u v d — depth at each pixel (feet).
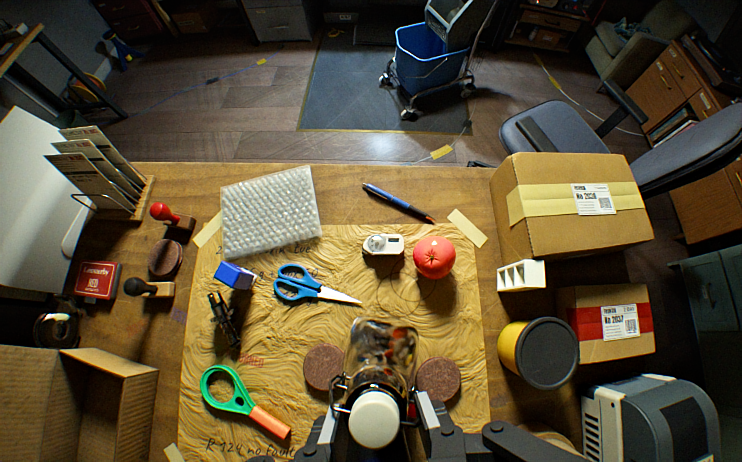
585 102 6.069
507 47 6.699
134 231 1.265
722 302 3.062
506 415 1.051
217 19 6.434
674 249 4.480
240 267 1.264
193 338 1.075
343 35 6.358
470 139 5.206
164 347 1.030
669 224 4.735
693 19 4.212
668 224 4.733
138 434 0.759
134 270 1.171
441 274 1.216
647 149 5.618
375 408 0.314
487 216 1.511
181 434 0.860
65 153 0.997
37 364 0.648
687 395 0.745
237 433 0.911
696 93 3.912
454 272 1.356
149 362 0.983
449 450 0.238
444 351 1.179
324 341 1.155
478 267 1.378
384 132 5.107
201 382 0.962
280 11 5.283
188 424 0.888
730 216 3.290
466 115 5.471
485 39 6.194
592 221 1.172
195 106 5.079
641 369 1.149
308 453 0.240
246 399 0.959
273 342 1.125
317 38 6.250
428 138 5.132
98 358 0.842
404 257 1.372
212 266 1.246
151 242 1.254
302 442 0.935
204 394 0.942
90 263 1.094
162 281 1.173
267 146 4.776
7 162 1.263
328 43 6.182
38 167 1.289
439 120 5.350
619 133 5.734
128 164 1.220
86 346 0.940
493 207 1.523
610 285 1.185
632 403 0.783
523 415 1.052
